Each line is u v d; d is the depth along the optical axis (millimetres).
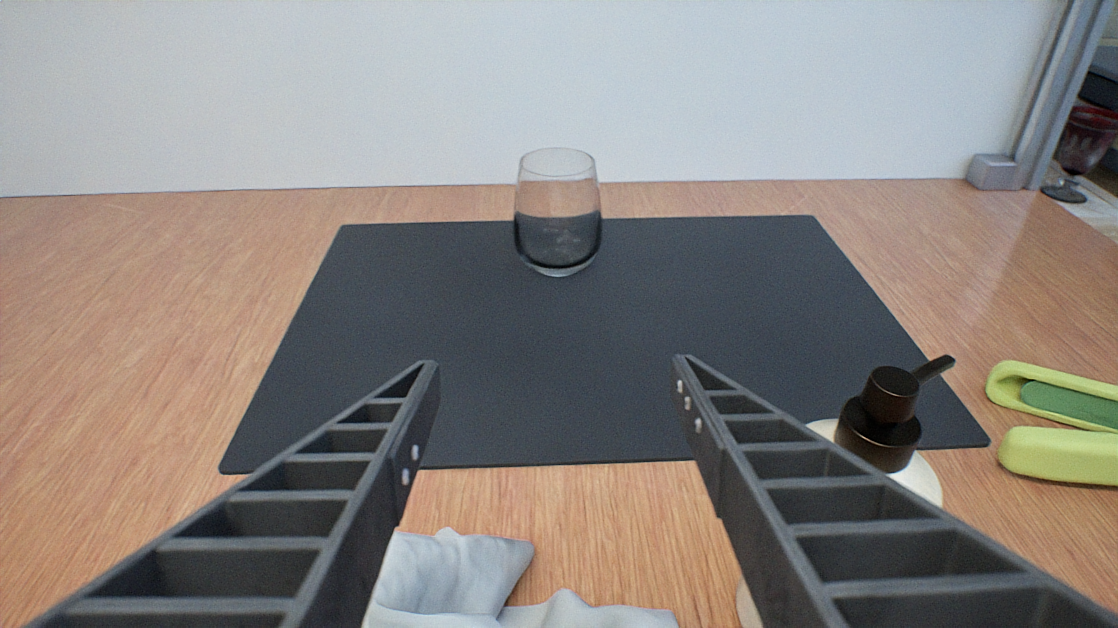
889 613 83
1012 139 810
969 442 452
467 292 613
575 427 466
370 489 110
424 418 153
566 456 443
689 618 350
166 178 804
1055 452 403
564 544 390
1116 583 363
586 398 491
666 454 445
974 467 438
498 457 442
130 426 470
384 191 812
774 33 737
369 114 771
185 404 490
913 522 97
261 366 528
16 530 393
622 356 533
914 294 617
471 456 443
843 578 97
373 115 772
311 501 107
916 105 791
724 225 726
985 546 91
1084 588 361
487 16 715
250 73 737
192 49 719
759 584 103
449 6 707
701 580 369
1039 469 412
